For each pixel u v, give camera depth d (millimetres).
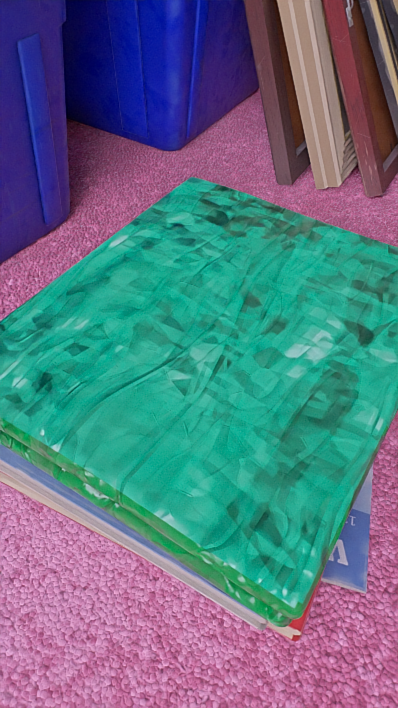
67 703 324
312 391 355
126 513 315
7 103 492
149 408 337
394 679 339
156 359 365
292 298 414
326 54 636
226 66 779
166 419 332
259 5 594
